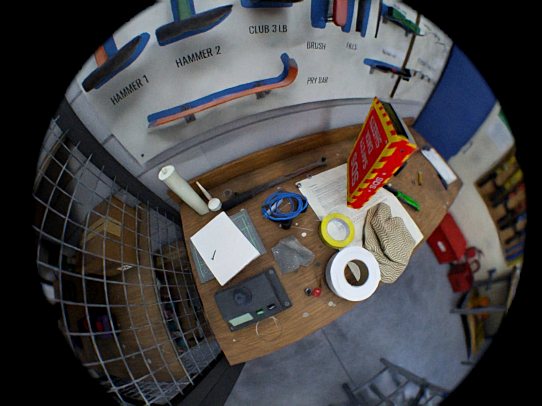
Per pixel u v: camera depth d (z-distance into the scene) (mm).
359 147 453
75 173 177
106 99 127
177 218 557
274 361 926
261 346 326
